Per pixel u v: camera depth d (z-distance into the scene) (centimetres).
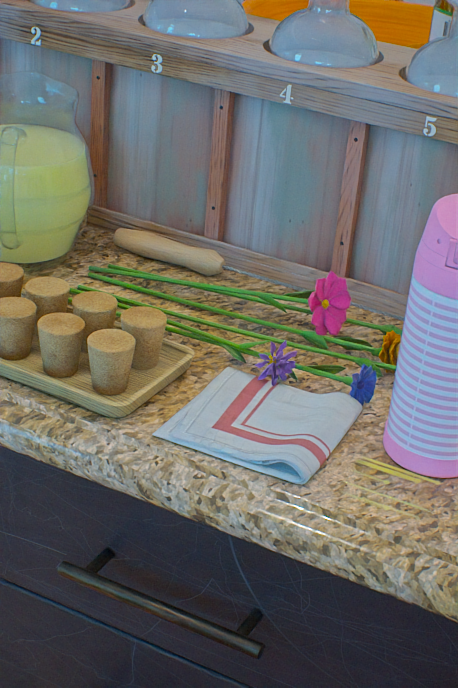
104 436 85.4
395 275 104.3
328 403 88.9
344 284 99.4
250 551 85.5
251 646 83.8
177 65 105.4
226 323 101.2
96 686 99.1
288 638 87.1
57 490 92.1
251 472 82.1
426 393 80.7
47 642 99.7
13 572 98.2
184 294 105.4
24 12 110.5
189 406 88.5
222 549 86.6
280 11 152.1
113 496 89.6
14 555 97.4
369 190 103.4
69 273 107.1
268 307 104.6
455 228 76.3
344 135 102.5
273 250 108.9
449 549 76.4
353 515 78.8
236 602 88.0
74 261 109.4
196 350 96.6
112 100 111.9
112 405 85.3
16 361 91.4
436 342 78.8
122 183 114.6
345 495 80.7
